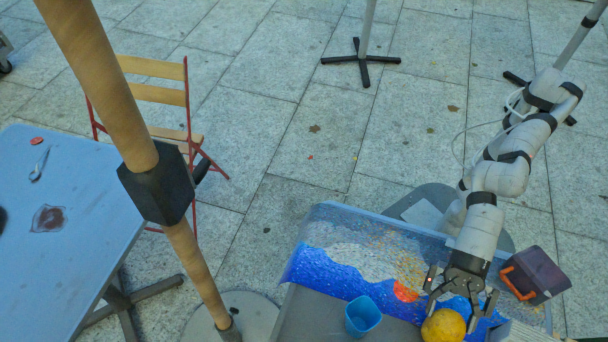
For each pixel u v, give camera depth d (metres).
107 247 0.919
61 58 2.582
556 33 2.928
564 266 1.710
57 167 1.068
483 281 0.733
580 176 2.041
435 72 2.584
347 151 2.114
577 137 2.226
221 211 1.850
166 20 2.911
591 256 1.745
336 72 2.556
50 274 0.873
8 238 0.927
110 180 1.044
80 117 2.230
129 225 0.958
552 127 0.794
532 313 0.842
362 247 0.932
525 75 2.586
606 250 1.766
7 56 2.582
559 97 0.841
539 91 0.860
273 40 2.777
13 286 0.853
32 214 0.971
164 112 2.275
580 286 1.653
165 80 2.463
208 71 2.532
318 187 1.953
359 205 1.891
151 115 2.257
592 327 1.545
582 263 1.722
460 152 2.130
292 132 2.196
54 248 0.914
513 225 1.840
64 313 0.819
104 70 0.391
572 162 2.102
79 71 0.384
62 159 1.087
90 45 0.366
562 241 1.790
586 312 1.583
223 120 2.244
